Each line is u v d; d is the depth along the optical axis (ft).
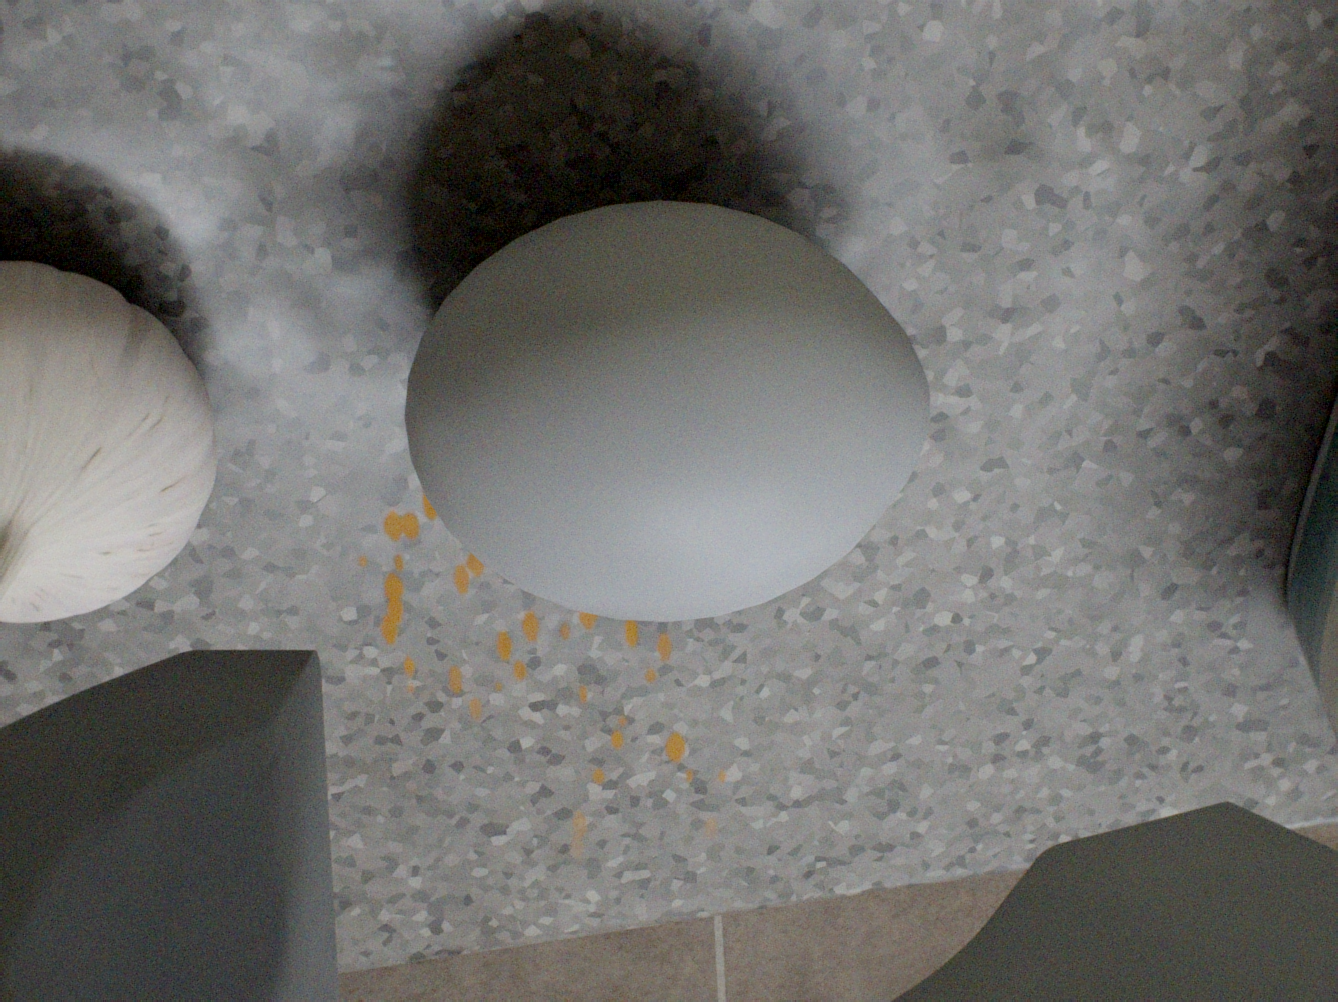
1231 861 0.559
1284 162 1.246
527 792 1.417
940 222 1.233
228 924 0.599
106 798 0.542
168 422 1.119
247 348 1.209
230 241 1.172
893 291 1.253
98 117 1.123
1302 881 0.554
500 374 1.058
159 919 0.567
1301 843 0.579
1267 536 1.395
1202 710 1.469
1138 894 0.528
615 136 1.173
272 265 1.184
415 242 1.189
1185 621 1.423
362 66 1.130
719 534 1.063
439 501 1.105
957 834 1.497
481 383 1.063
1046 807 1.496
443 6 1.119
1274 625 1.437
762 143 1.189
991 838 1.504
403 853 1.429
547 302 1.060
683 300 1.052
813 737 1.429
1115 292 1.276
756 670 1.391
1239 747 1.493
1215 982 0.489
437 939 1.476
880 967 5.954
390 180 1.167
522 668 1.357
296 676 0.648
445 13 1.121
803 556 1.096
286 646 1.323
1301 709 1.482
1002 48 1.180
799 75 1.170
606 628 1.354
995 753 1.461
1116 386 1.313
